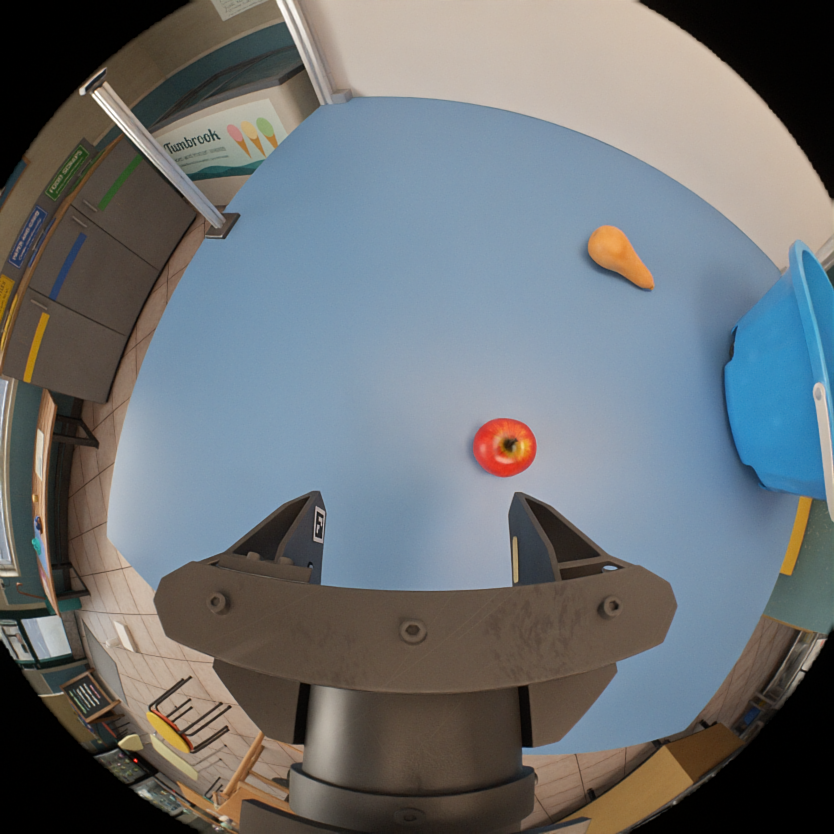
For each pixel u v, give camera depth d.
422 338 0.417
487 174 0.452
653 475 0.357
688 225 0.402
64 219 0.573
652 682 0.293
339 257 0.451
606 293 0.400
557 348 0.397
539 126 0.467
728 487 0.333
